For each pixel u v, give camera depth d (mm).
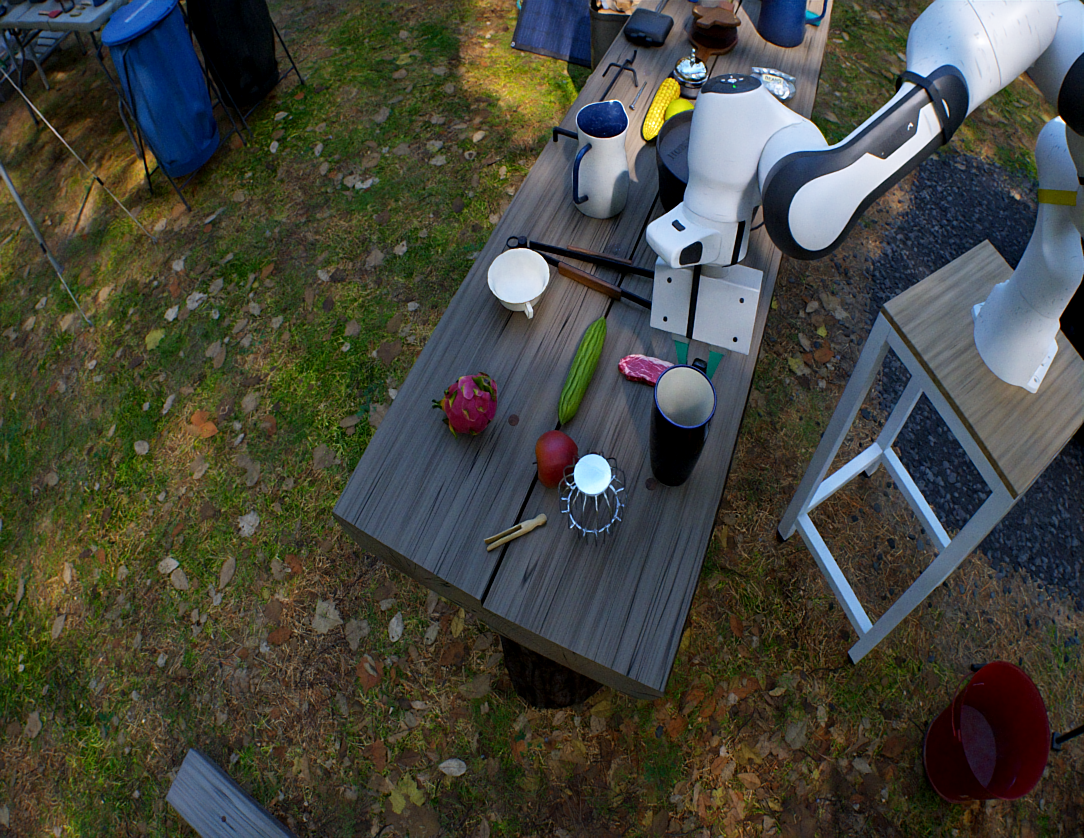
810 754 1450
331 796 1431
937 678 1512
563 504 933
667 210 1155
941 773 1317
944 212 2399
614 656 825
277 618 1652
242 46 2505
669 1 1664
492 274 1093
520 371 1048
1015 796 1133
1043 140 806
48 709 1488
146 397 2025
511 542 906
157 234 2448
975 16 528
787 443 1883
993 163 2589
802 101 1422
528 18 2942
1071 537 1675
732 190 693
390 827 1401
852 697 1511
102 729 1476
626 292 1098
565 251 1152
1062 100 546
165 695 1536
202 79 2368
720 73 1474
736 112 646
